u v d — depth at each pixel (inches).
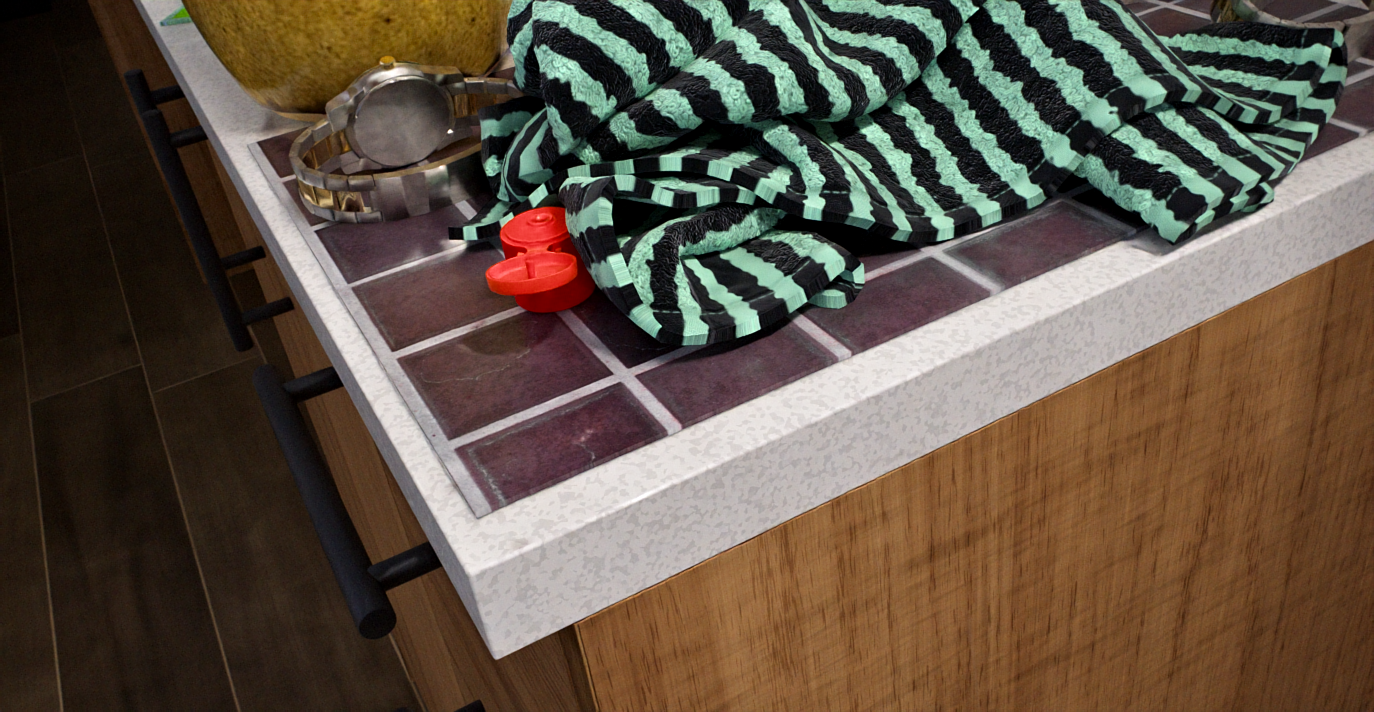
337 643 59.00
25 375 84.42
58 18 164.38
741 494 11.40
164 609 62.50
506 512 10.82
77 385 82.39
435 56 18.58
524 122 15.86
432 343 13.25
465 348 13.08
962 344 12.20
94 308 91.62
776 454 11.39
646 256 12.44
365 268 14.93
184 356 84.01
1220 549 16.61
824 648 13.13
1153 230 13.66
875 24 14.89
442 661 30.21
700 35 14.20
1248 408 15.30
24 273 98.21
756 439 11.29
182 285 93.15
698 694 12.42
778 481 11.58
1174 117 13.77
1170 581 16.31
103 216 106.09
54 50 151.54
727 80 13.60
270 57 18.07
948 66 15.25
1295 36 15.33
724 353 12.41
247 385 79.86
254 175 18.06
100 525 69.06
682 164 13.52
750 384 11.90
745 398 11.74
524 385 12.34
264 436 74.66
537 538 10.48
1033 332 12.48
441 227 15.65
